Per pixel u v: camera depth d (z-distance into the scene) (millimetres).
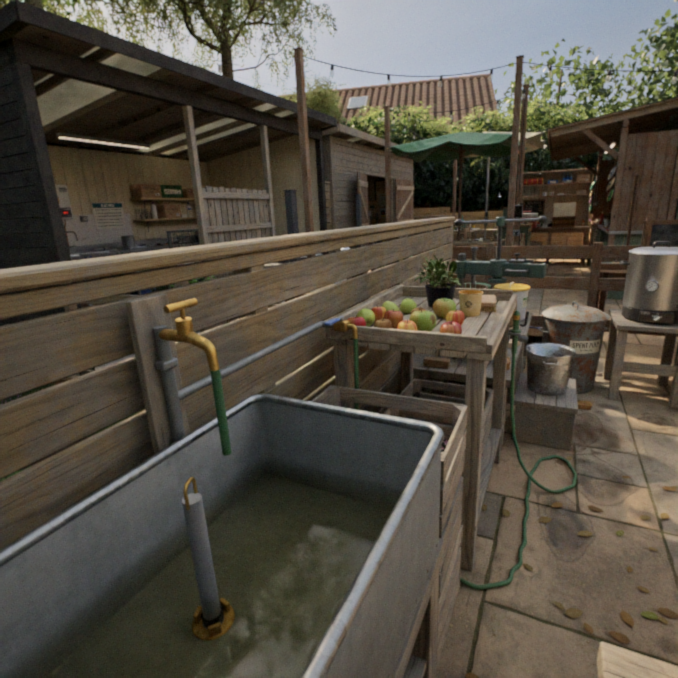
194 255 995
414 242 2563
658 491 1893
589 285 3201
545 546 1619
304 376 1527
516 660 1212
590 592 1414
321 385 1687
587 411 2653
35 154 3149
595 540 1635
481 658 1224
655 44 18723
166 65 3819
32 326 704
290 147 7059
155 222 6997
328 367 1690
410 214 10613
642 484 1943
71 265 746
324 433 1036
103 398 832
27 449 714
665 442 2274
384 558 580
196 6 11115
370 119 13948
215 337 1101
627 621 1302
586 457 2175
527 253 3338
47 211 3269
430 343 1341
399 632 710
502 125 12679
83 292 778
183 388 928
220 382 823
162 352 859
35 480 730
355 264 1833
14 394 688
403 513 647
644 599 1377
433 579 909
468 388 1338
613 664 398
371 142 8561
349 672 511
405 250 2423
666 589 1408
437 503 899
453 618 1351
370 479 1012
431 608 933
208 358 805
